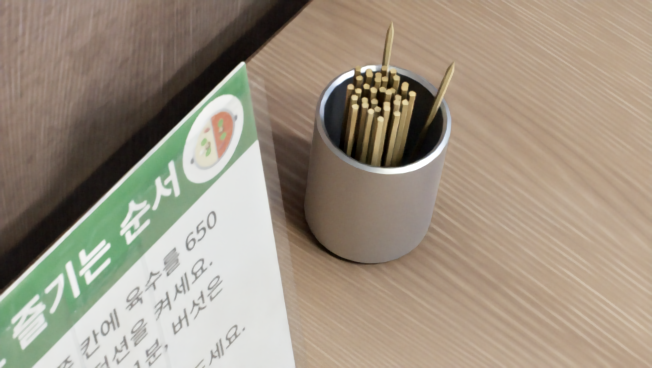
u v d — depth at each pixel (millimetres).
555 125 592
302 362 536
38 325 379
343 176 524
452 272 558
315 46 603
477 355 543
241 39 641
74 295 385
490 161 582
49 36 527
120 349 409
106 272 392
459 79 600
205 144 404
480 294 554
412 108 517
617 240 569
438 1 618
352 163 518
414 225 545
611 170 584
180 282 418
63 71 546
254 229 436
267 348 465
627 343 549
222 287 435
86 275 386
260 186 430
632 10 622
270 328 463
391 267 557
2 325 369
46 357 386
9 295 367
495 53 607
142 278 404
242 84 406
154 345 420
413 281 555
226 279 435
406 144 560
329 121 545
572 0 623
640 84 605
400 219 537
